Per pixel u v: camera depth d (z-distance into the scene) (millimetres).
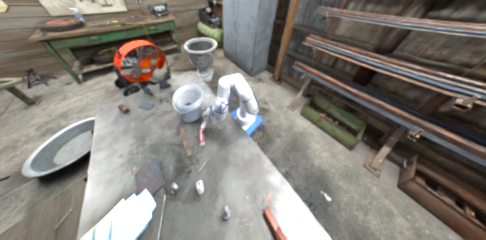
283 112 2046
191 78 1449
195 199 719
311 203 1313
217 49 3570
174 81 1408
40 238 1151
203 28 3566
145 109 1135
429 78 1181
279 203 716
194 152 880
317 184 1415
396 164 1613
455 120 1428
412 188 1386
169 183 767
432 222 1338
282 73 2716
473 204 1414
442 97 1300
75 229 1154
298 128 1853
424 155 1665
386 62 1348
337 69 1979
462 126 1386
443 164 1622
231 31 2697
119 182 781
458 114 1442
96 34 2336
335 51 1518
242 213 687
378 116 1820
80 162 1569
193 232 648
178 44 3252
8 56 2391
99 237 638
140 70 2357
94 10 2612
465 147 1179
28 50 2450
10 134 1864
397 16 1376
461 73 1250
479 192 1365
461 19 1263
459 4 1254
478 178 1516
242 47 2578
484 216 1388
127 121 1052
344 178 1469
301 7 2106
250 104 819
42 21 2240
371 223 1275
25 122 1971
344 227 1238
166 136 960
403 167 1562
